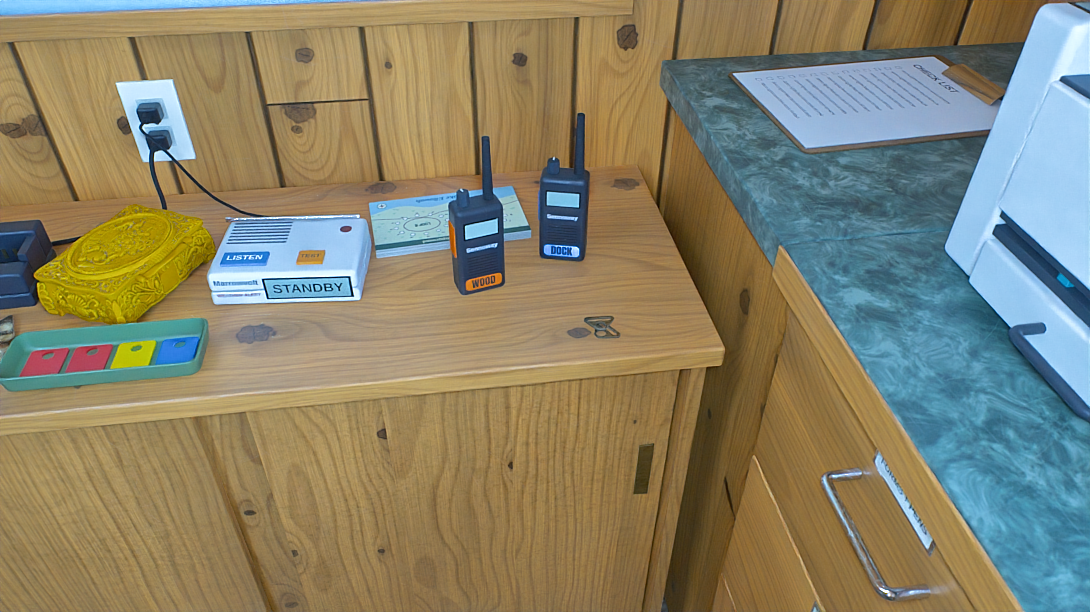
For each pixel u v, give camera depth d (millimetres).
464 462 1003
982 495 527
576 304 935
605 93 1122
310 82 1051
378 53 1040
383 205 1078
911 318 669
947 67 1074
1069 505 521
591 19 1053
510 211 1069
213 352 866
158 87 1022
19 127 1033
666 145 1188
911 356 632
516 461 1016
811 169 864
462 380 850
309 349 871
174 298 938
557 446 1009
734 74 1051
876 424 607
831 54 1118
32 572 982
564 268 990
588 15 1026
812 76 1047
